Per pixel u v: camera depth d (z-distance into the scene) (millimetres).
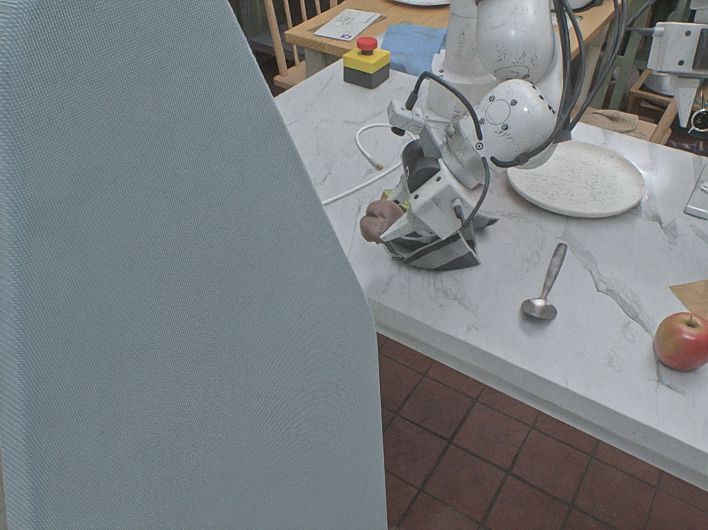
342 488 636
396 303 779
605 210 917
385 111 1160
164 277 333
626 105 2910
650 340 736
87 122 267
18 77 237
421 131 683
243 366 421
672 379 692
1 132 243
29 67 239
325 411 548
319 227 449
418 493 1499
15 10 233
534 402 739
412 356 1820
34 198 257
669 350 678
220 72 323
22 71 237
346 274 504
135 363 335
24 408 289
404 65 1561
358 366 578
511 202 944
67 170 266
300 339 474
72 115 260
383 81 1256
